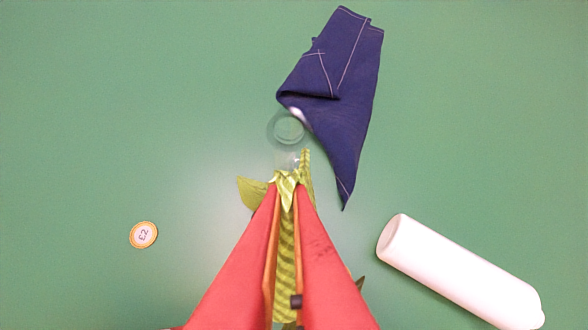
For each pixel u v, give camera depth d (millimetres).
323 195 286
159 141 296
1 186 266
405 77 353
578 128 343
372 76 335
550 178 312
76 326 227
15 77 314
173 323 233
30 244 248
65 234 254
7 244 246
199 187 280
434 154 313
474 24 401
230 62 343
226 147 299
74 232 255
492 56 379
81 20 353
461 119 334
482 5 419
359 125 300
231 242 262
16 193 264
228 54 347
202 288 245
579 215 297
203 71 335
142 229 258
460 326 248
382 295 253
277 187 92
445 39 385
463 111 339
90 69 325
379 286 256
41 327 224
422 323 246
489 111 342
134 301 237
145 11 366
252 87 331
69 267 243
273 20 375
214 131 305
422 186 297
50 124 294
